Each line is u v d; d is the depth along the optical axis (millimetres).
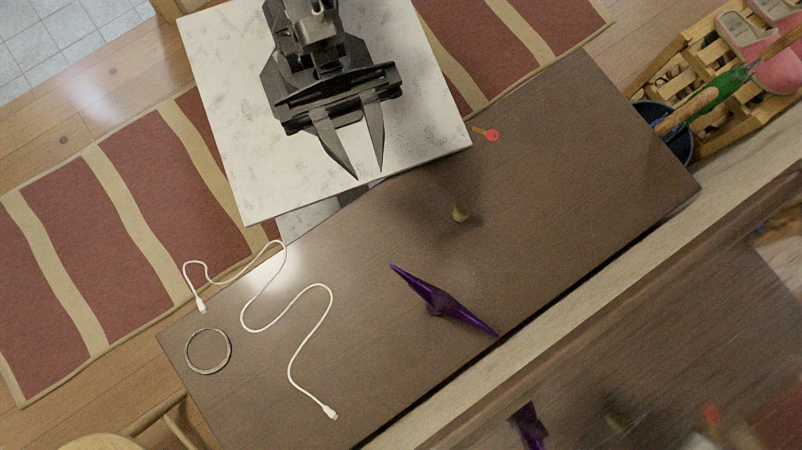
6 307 1672
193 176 1758
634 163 931
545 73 966
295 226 1710
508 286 888
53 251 1709
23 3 1895
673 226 843
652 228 974
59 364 1635
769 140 1022
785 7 1307
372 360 865
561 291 886
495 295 885
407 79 944
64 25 1876
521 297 884
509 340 877
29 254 1708
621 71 1834
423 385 856
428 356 866
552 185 923
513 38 1855
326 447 838
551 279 890
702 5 1884
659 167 929
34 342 1650
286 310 879
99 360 1644
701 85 1635
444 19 1871
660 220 1000
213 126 927
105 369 1639
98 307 1672
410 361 864
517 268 894
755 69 1260
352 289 888
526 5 1881
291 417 847
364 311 881
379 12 971
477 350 867
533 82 962
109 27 1874
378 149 584
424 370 861
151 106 1813
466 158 934
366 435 842
